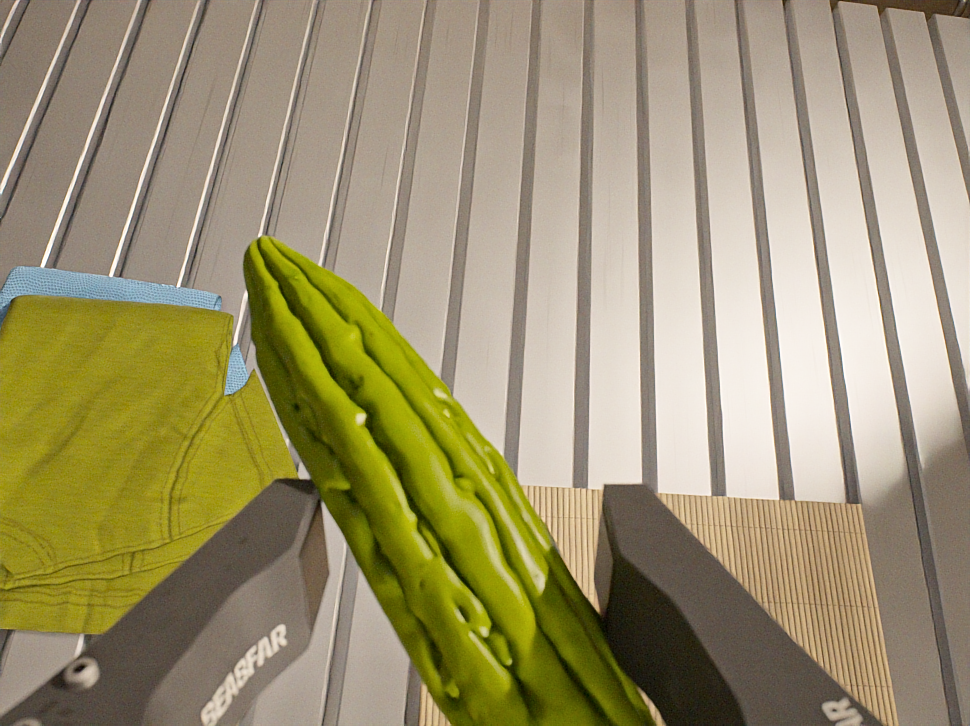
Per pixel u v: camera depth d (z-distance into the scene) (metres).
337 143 0.534
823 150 0.575
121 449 0.414
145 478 0.409
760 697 0.096
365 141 0.537
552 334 0.488
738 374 0.489
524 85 0.573
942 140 0.591
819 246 0.546
